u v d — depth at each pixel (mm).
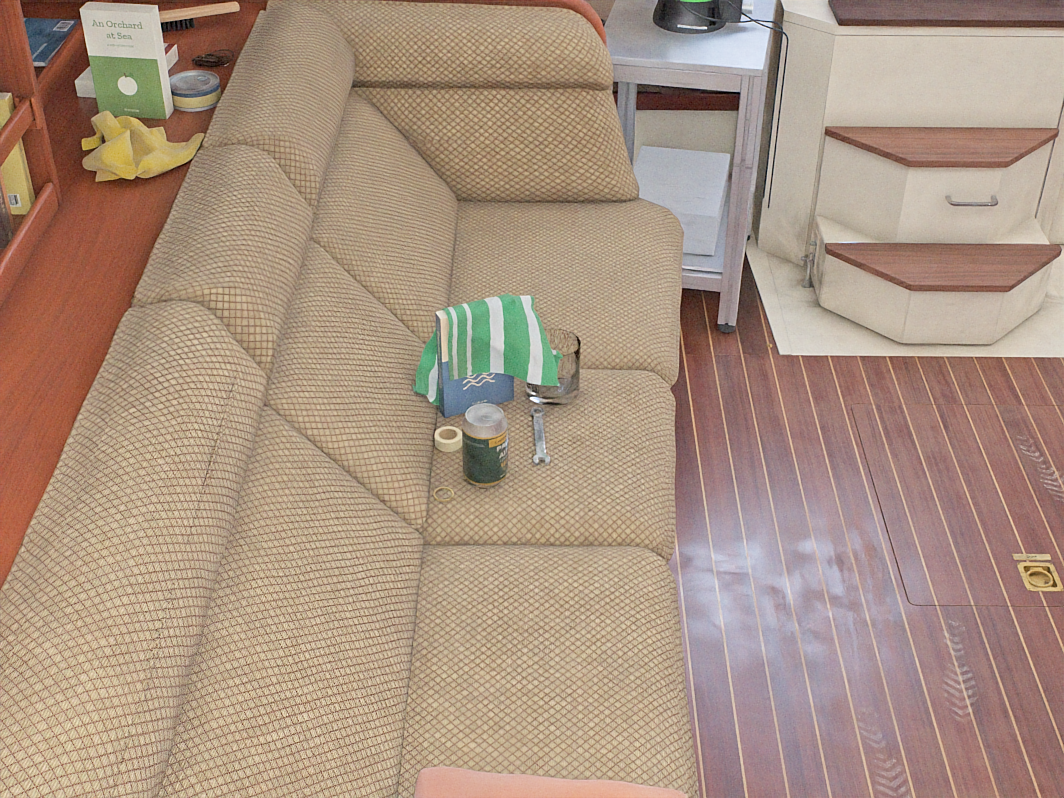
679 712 1765
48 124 2272
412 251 2438
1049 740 2226
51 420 1630
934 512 2671
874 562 2558
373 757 1601
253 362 1769
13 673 1247
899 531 2627
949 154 3057
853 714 2268
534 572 1925
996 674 2339
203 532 1501
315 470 1831
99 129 2180
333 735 1565
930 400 2963
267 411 1849
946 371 3049
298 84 2316
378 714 1651
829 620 2439
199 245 1854
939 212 3124
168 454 1521
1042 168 3214
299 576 1678
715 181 3212
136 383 1600
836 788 2149
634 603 1884
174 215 1952
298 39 2443
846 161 3175
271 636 1579
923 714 2268
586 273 2567
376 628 1741
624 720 1717
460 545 2001
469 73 2647
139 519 1431
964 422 2901
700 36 2926
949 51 3081
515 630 1835
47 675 1245
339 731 1576
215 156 2077
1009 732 2239
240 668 1516
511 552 1969
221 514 1556
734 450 2823
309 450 1854
